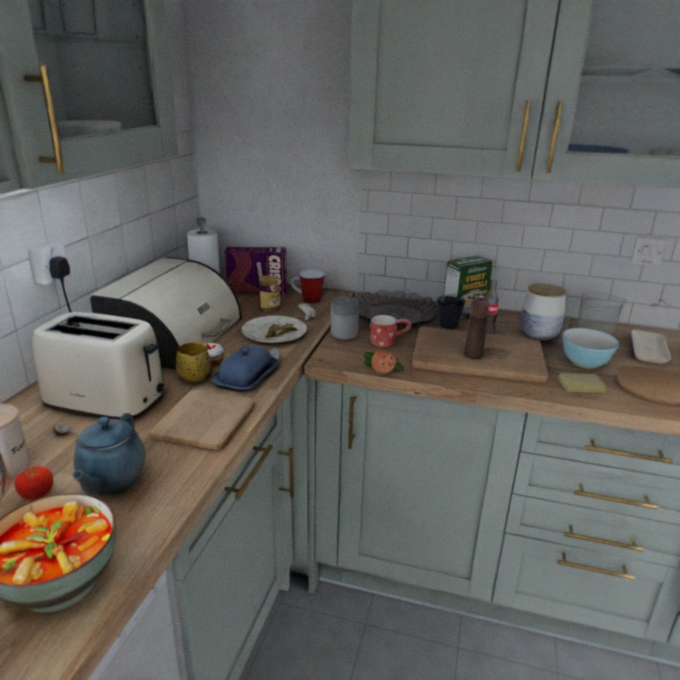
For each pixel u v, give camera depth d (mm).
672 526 1525
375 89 1526
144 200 1818
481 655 1799
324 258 2114
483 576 1765
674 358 1678
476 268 1850
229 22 1873
